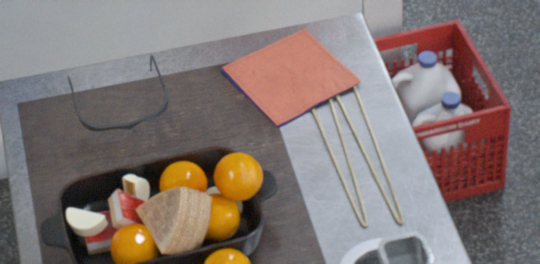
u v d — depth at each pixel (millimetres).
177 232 2456
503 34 4187
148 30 3718
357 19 2959
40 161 2750
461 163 3677
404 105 3802
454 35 3854
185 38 3755
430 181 2627
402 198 2604
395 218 2566
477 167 3700
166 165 2636
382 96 2794
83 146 2768
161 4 3673
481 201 3743
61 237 2514
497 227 3677
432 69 3771
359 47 2898
